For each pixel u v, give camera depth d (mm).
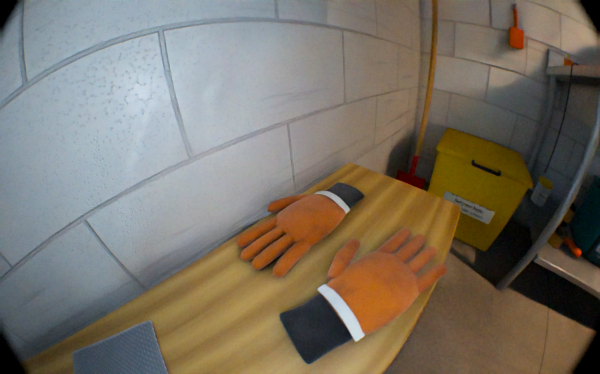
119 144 194
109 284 218
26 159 88
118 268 229
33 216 105
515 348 255
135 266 253
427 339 443
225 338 198
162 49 188
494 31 468
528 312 332
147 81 193
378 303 198
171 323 207
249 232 330
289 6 283
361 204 404
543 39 270
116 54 146
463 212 697
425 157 1112
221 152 316
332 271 254
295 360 175
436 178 750
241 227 406
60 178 137
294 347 190
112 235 214
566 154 379
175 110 237
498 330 353
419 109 1009
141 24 151
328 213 343
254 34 269
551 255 299
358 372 154
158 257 285
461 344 381
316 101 428
